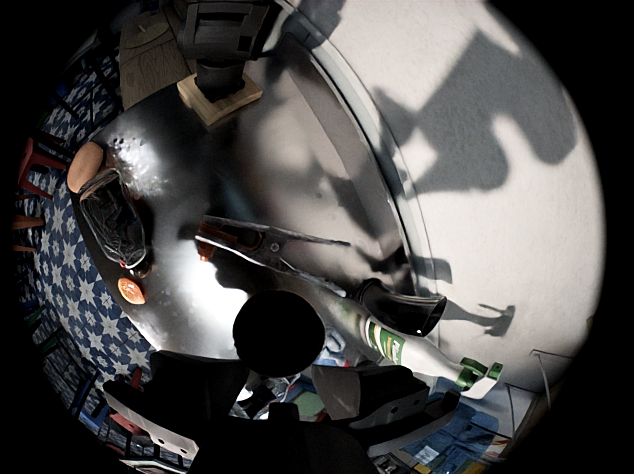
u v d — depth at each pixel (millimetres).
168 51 331
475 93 78
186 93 146
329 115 226
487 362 194
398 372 60
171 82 395
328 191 264
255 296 118
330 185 265
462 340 255
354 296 300
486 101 74
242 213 212
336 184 270
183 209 179
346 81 182
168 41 304
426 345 209
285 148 230
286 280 243
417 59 98
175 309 177
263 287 229
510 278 130
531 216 84
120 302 138
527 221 91
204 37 60
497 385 161
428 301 198
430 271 261
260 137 213
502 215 120
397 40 94
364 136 217
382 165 235
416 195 218
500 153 92
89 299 514
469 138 115
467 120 105
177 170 171
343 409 63
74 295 429
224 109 173
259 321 111
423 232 236
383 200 249
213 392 55
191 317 186
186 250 183
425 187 200
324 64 182
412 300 215
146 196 155
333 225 271
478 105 84
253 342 103
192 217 185
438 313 208
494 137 89
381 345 278
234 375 80
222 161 195
